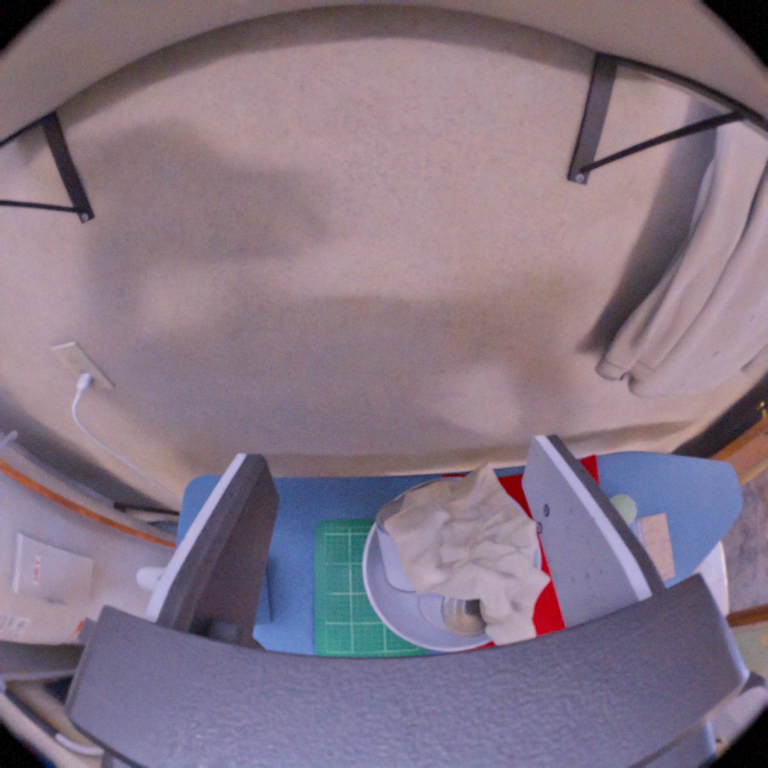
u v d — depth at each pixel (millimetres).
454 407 518
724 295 218
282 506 537
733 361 334
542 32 109
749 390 553
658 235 239
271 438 590
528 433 621
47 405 474
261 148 192
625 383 481
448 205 242
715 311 241
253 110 166
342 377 440
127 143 159
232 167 201
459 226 259
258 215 241
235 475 82
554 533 73
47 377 395
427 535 369
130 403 476
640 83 117
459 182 224
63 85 61
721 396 563
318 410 510
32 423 547
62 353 343
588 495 62
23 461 458
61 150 134
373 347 392
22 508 364
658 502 506
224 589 57
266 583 428
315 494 551
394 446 634
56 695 271
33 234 190
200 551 56
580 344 393
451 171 216
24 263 212
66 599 380
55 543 426
